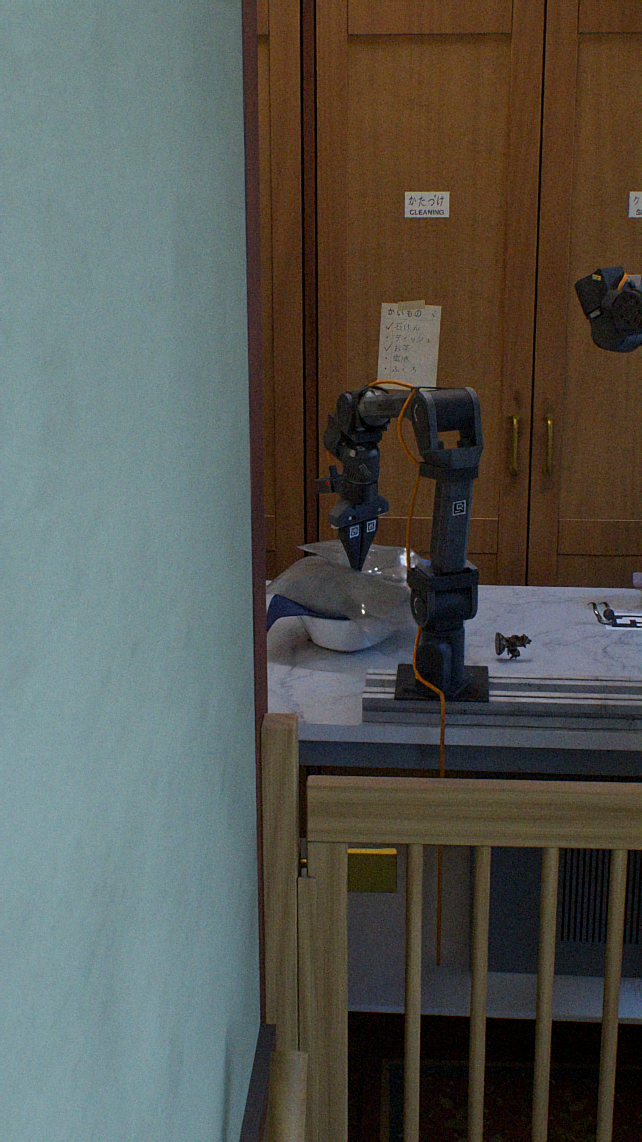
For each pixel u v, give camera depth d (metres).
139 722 1.022
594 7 2.821
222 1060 1.479
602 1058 1.865
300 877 1.806
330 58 2.876
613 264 2.952
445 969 2.687
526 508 3.093
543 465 3.066
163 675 1.113
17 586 0.712
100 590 0.893
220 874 1.444
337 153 2.923
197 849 1.294
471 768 2.400
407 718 2.388
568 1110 2.695
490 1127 2.653
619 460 3.058
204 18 1.265
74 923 0.839
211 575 1.354
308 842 1.802
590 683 2.430
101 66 0.875
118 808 0.955
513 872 2.621
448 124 2.899
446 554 2.332
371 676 2.463
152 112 1.037
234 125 1.466
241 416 1.554
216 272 1.358
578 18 2.829
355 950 2.746
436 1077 2.784
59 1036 0.808
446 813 1.777
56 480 0.783
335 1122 1.904
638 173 2.902
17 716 0.715
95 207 0.865
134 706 1.003
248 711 1.655
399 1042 2.894
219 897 1.439
